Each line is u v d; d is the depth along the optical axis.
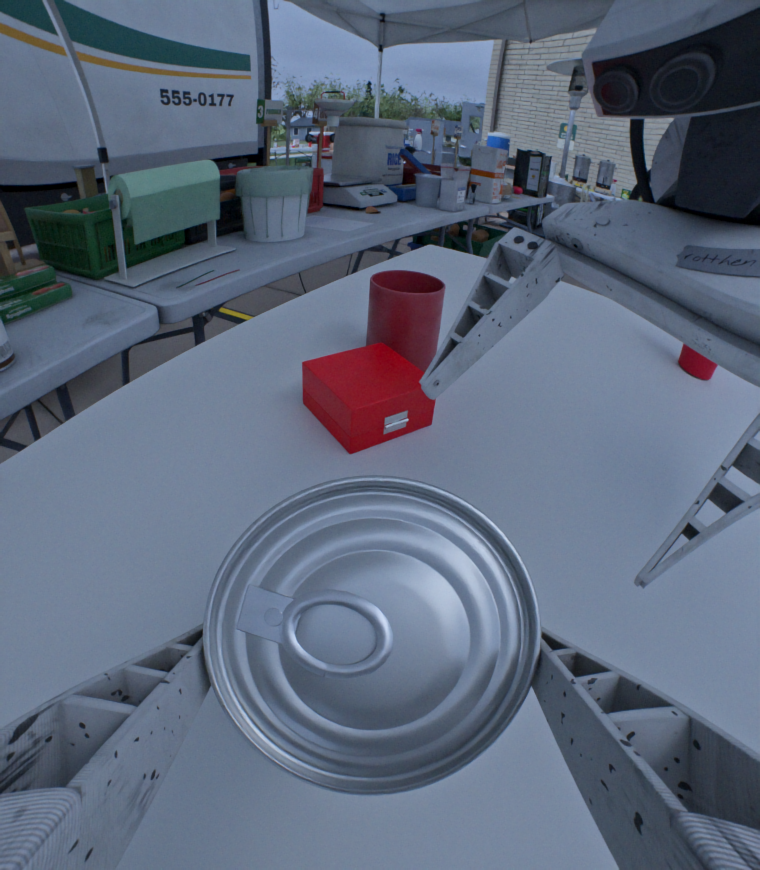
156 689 0.070
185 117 3.345
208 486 0.355
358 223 1.385
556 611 0.277
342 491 0.106
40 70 2.464
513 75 5.788
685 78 0.096
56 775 0.061
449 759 0.086
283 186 1.059
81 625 0.240
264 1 3.471
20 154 2.496
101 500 0.331
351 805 0.177
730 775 0.055
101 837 0.050
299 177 1.069
